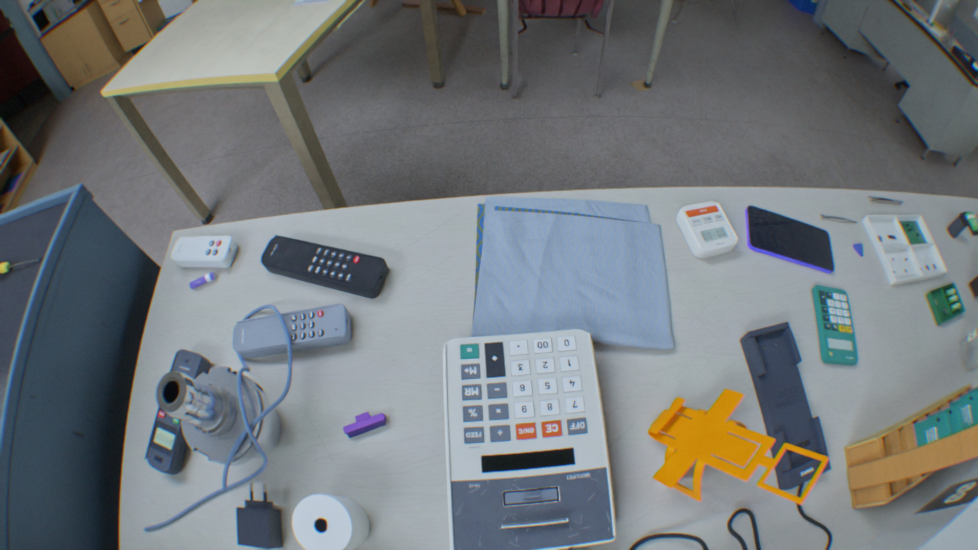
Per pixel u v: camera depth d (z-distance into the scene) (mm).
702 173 1575
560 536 331
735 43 2135
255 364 471
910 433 304
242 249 557
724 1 2483
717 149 1644
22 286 360
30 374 311
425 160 1659
